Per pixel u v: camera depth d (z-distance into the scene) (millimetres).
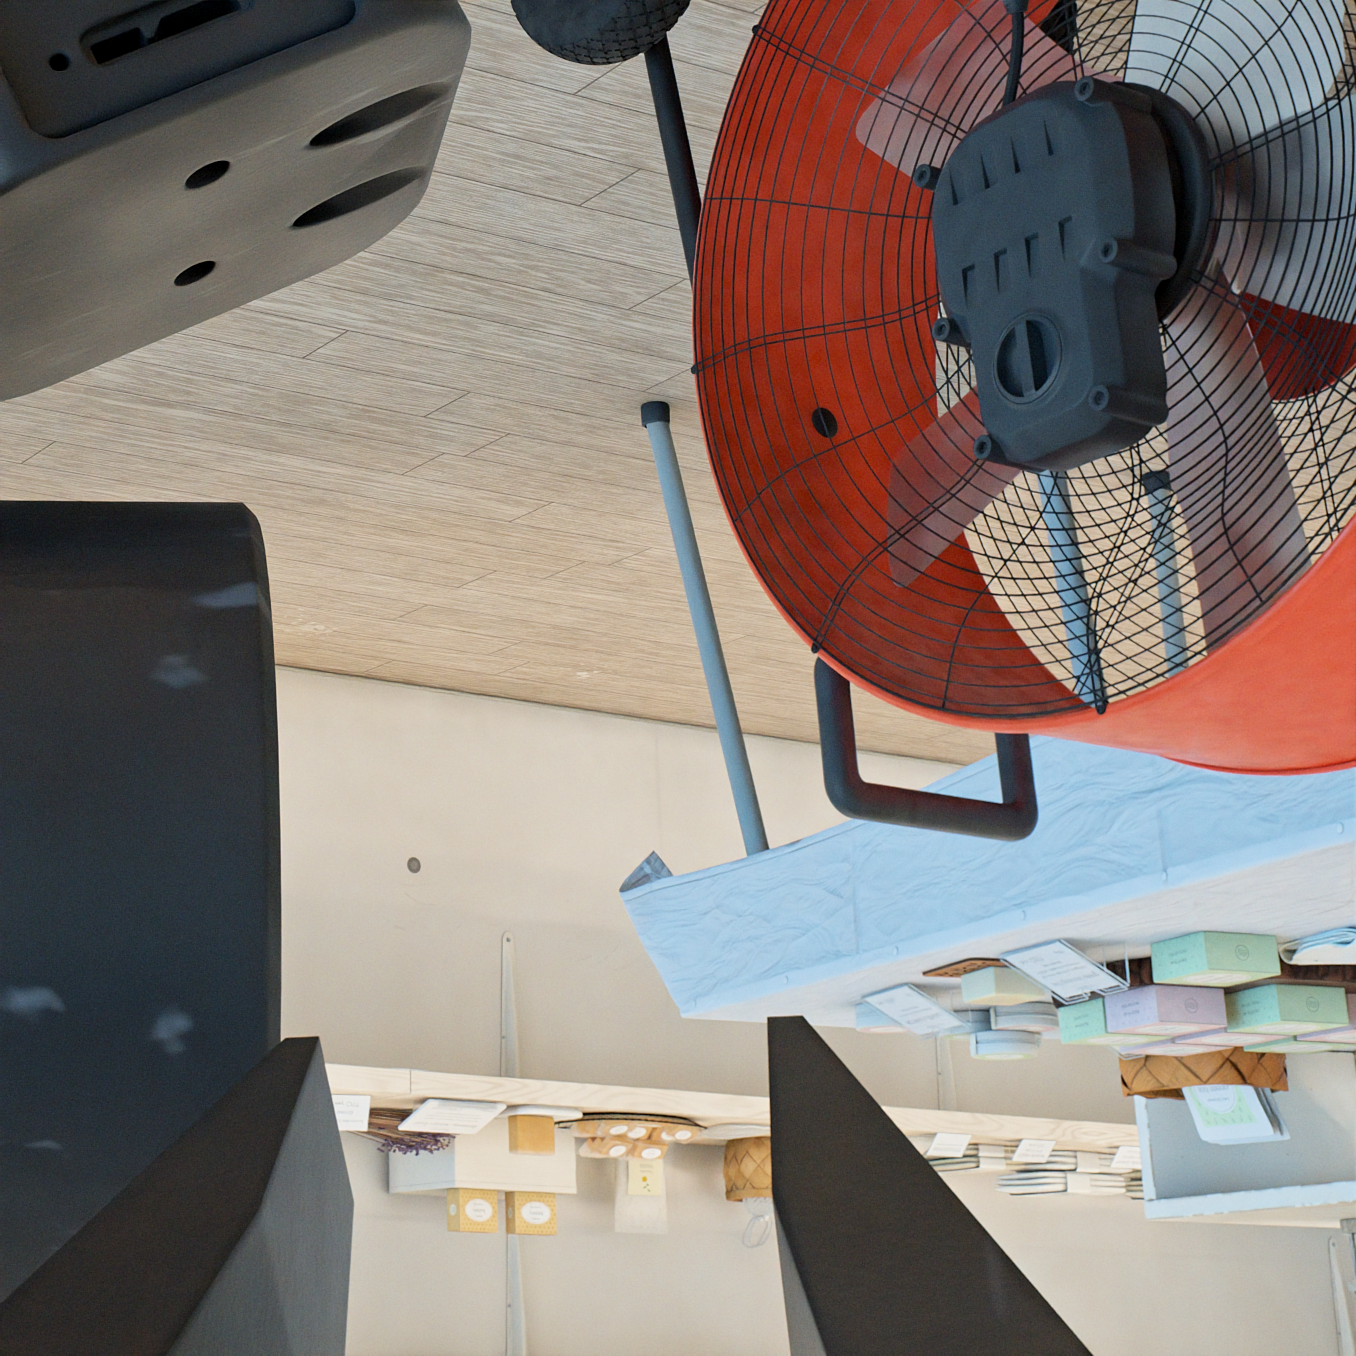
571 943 4692
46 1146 179
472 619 4308
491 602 4215
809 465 1987
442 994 4544
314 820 4534
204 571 195
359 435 3495
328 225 246
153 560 196
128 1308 100
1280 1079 2966
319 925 4477
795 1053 114
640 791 4859
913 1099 4926
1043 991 2670
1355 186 1656
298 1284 113
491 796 4710
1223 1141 3043
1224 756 1705
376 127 231
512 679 4661
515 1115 4125
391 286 3027
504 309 3086
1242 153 1659
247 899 180
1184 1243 5113
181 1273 102
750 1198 4565
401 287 3030
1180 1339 5038
